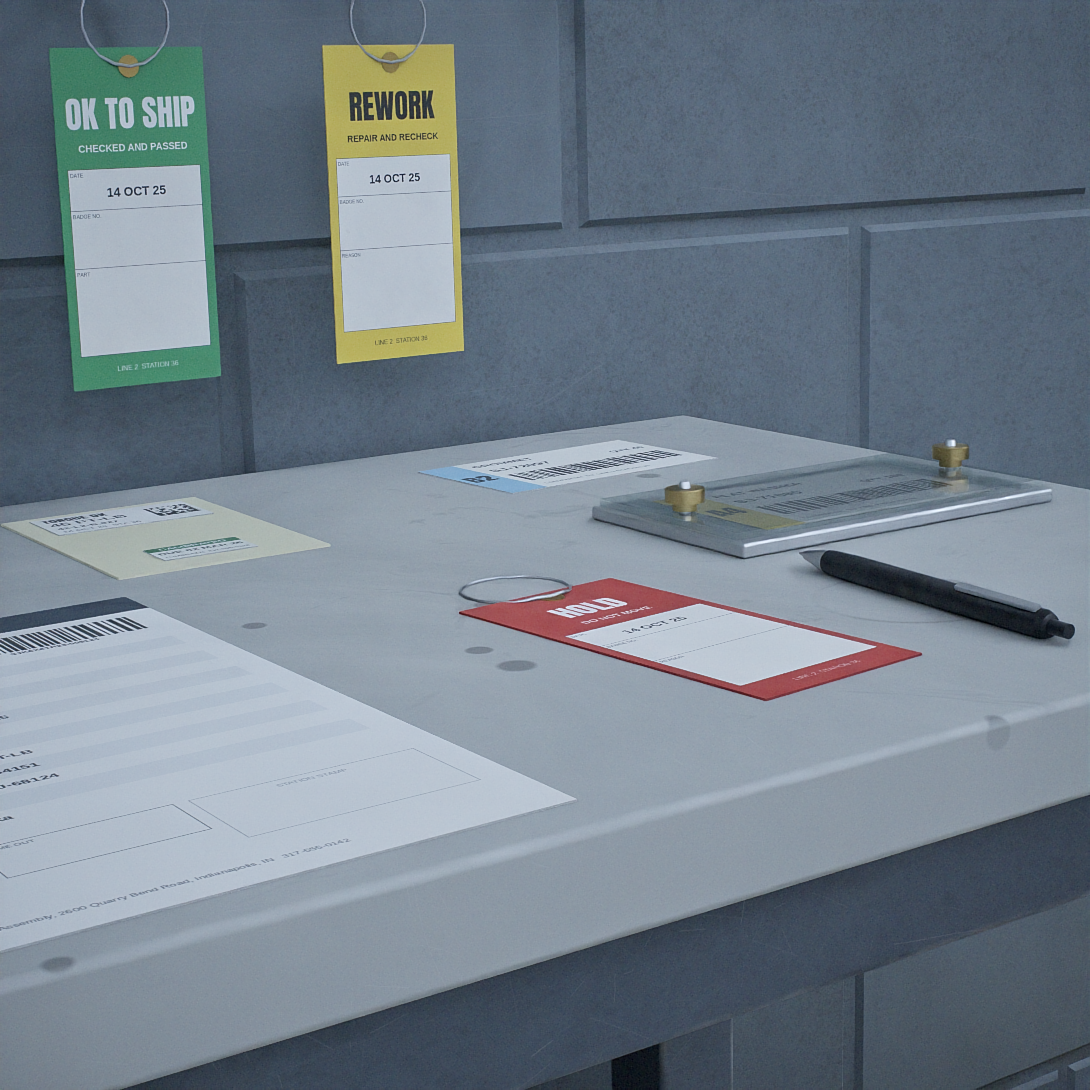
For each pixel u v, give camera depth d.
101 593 0.743
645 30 1.084
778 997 0.600
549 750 0.551
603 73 1.073
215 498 0.917
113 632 0.684
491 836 0.488
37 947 0.429
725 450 1.007
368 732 0.569
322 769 0.538
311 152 0.985
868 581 0.717
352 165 0.943
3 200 0.904
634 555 0.782
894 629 0.665
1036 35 1.247
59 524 0.861
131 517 0.872
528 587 0.735
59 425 0.936
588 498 0.895
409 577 0.755
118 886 0.460
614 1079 1.121
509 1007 0.544
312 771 0.537
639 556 0.780
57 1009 0.420
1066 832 0.662
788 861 0.531
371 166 0.949
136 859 0.477
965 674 0.612
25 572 0.780
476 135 1.036
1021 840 0.650
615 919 0.501
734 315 1.149
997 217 1.258
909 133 1.201
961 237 1.239
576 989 0.556
